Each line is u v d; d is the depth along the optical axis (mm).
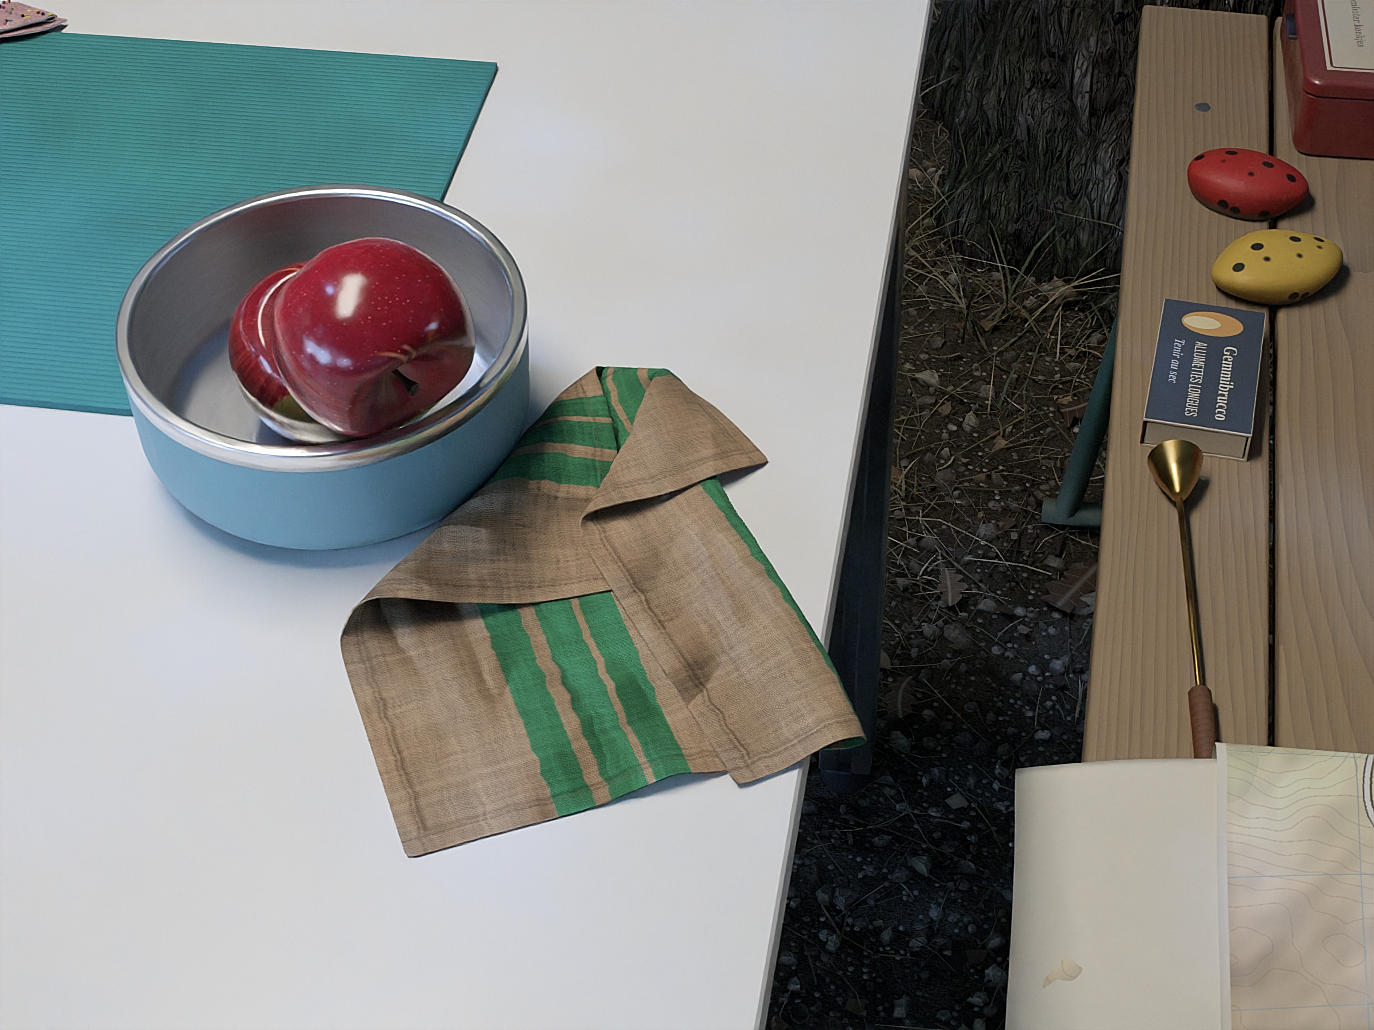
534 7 1247
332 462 880
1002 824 1729
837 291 1056
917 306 2194
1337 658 1226
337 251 860
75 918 801
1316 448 1350
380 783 844
